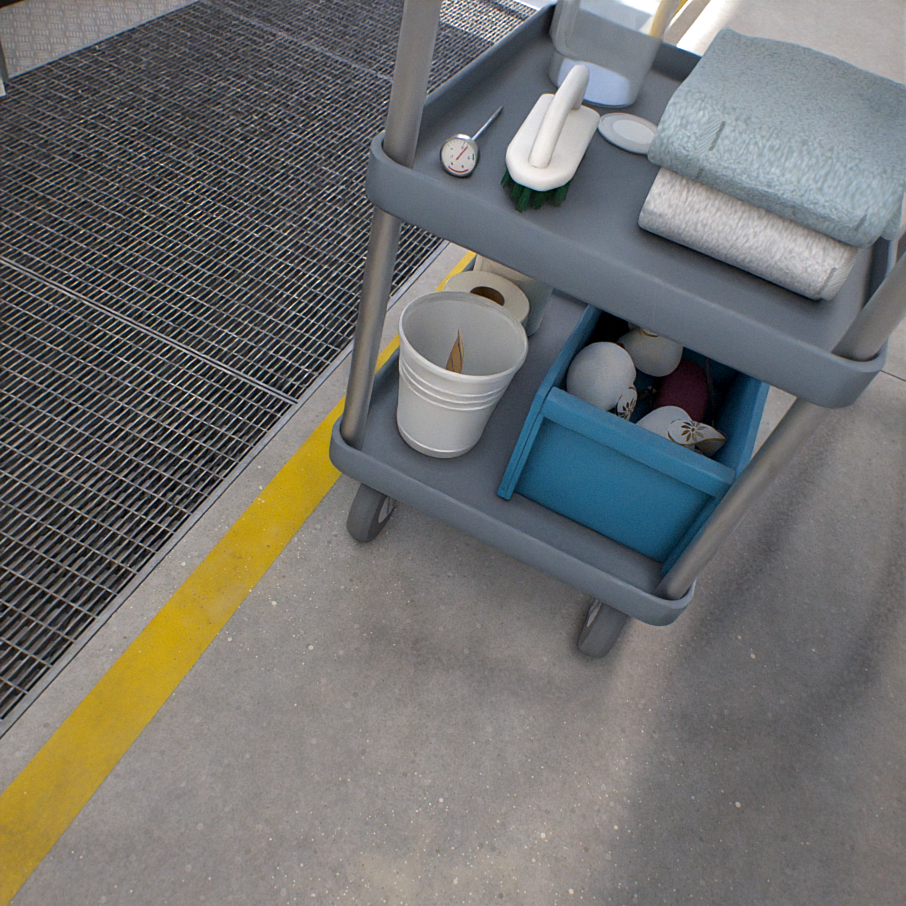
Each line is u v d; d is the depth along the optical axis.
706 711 0.974
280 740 0.845
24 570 0.909
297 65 1.823
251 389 1.170
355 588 0.982
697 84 0.617
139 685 0.851
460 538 1.064
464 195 0.609
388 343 1.281
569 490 0.861
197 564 0.958
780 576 1.138
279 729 0.853
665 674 0.995
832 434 1.369
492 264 1.011
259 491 1.045
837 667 1.057
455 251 1.483
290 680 0.890
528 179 0.633
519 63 0.856
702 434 0.875
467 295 0.885
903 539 1.239
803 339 0.631
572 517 0.887
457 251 1.484
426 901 0.776
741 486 0.697
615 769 0.902
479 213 0.611
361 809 0.818
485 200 0.664
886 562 1.200
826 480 1.290
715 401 1.067
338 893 0.765
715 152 0.596
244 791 0.806
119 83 1.624
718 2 2.759
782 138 0.592
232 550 0.979
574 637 1.002
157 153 1.492
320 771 0.834
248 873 0.760
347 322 1.294
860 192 0.583
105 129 1.502
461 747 0.881
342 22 2.023
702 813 0.890
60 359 1.124
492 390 0.831
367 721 0.878
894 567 1.197
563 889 0.809
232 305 1.274
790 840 0.892
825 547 1.193
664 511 0.825
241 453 1.111
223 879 0.752
